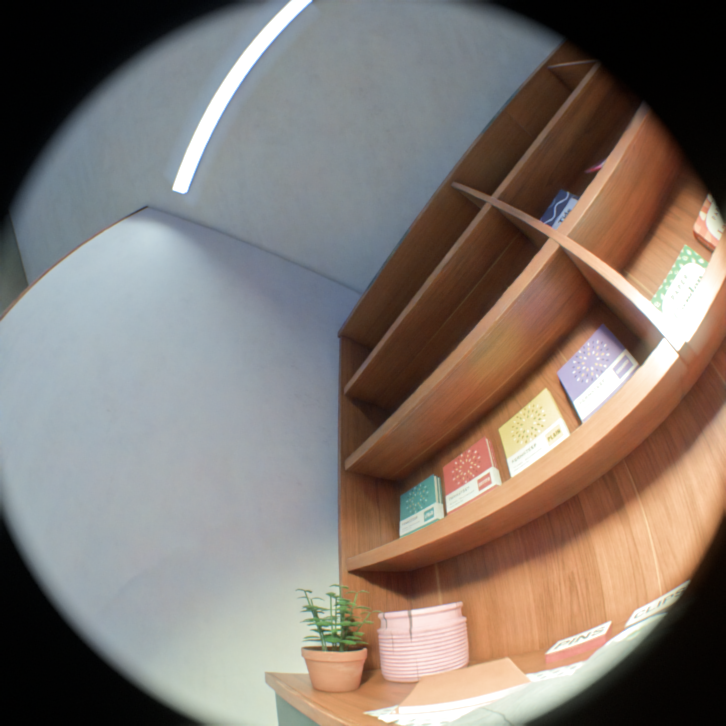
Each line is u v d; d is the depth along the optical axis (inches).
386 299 47.03
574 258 15.27
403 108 44.99
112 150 37.60
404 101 43.68
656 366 8.13
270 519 27.62
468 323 34.43
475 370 23.35
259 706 10.25
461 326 34.70
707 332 6.17
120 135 35.36
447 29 26.30
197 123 41.54
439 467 30.41
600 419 10.50
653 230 12.88
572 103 13.99
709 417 7.08
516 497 13.30
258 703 10.55
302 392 43.06
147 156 43.55
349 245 68.41
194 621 15.20
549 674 5.20
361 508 30.11
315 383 45.80
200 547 21.25
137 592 13.80
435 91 41.22
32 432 14.43
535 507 15.64
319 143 50.61
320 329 56.39
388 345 36.23
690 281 8.93
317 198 59.83
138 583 14.57
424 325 34.47
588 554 12.30
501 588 16.93
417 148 52.00
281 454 34.15
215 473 27.72
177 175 49.96
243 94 38.85
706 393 7.71
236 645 15.42
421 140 50.56
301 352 48.96
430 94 41.93
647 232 13.57
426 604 22.31
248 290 52.66
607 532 11.87
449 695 6.09
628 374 13.59
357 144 51.32
